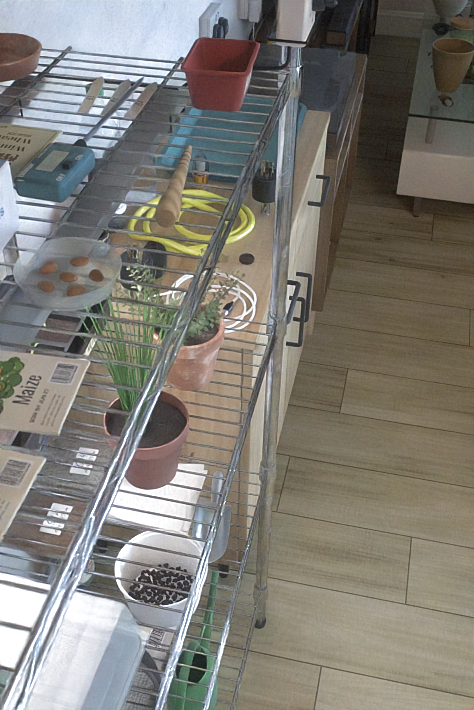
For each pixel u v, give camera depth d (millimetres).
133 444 580
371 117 3792
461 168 2930
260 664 1767
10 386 579
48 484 517
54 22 1424
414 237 3035
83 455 1474
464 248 2985
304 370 2479
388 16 4541
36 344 1104
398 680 1743
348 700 1708
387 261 2916
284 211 1150
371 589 1911
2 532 485
